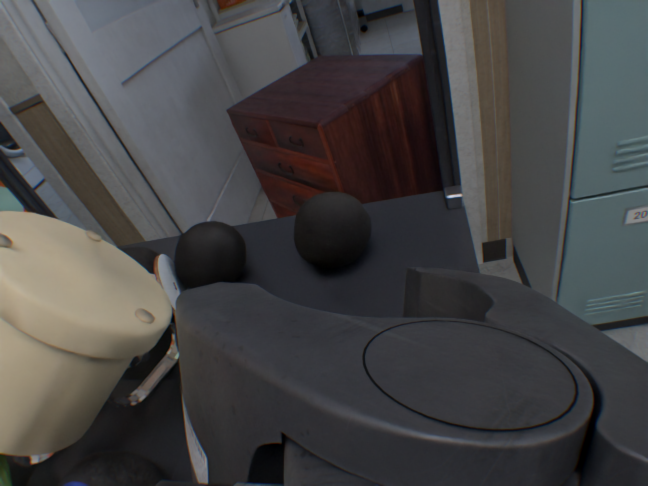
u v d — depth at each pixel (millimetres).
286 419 64
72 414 244
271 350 73
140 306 270
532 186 915
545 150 774
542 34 652
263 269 449
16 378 212
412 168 1399
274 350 73
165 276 391
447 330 82
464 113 981
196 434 97
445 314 131
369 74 1248
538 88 737
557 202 762
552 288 895
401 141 1312
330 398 59
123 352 239
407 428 52
